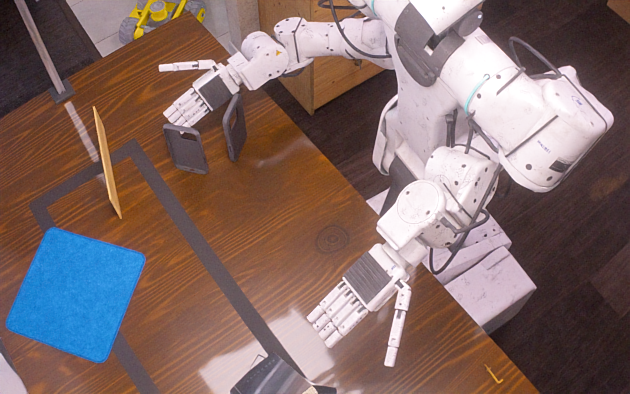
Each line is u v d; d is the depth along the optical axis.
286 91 2.636
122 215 1.407
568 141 0.829
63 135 1.522
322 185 1.450
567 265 2.232
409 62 0.969
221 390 1.208
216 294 1.313
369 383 1.218
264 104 1.569
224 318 1.286
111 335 1.260
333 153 2.478
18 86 2.667
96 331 1.263
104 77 1.618
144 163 1.479
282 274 1.338
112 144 1.508
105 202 1.424
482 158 0.989
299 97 2.570
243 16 2.431
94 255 1.353
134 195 1.434
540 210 2.351
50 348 1.242
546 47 2.789
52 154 1.493
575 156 0.852
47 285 1.314
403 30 0.947
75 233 1.383
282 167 1.474
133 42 1.682
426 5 0.811
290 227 1.395
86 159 1.485
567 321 2.120
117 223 1.397
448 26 0.830
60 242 1.368
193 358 1.241
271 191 1.441
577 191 2.394
